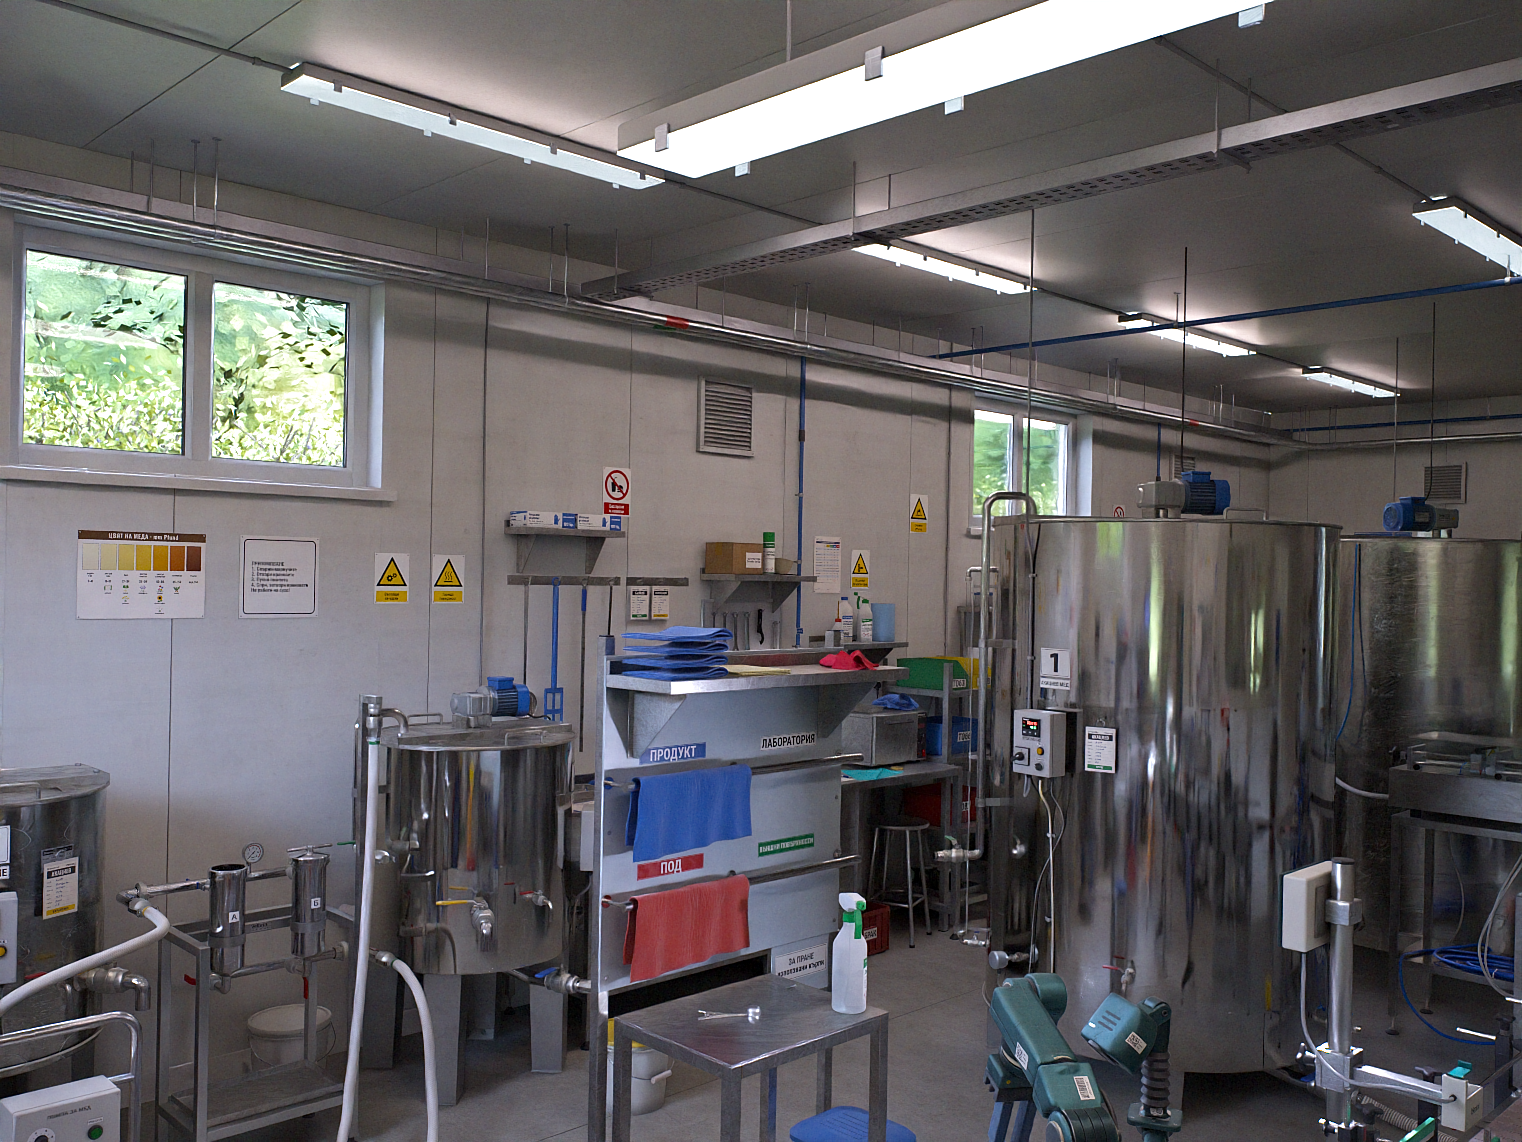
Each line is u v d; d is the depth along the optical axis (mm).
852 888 6138
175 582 4524
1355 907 2325
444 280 4733
